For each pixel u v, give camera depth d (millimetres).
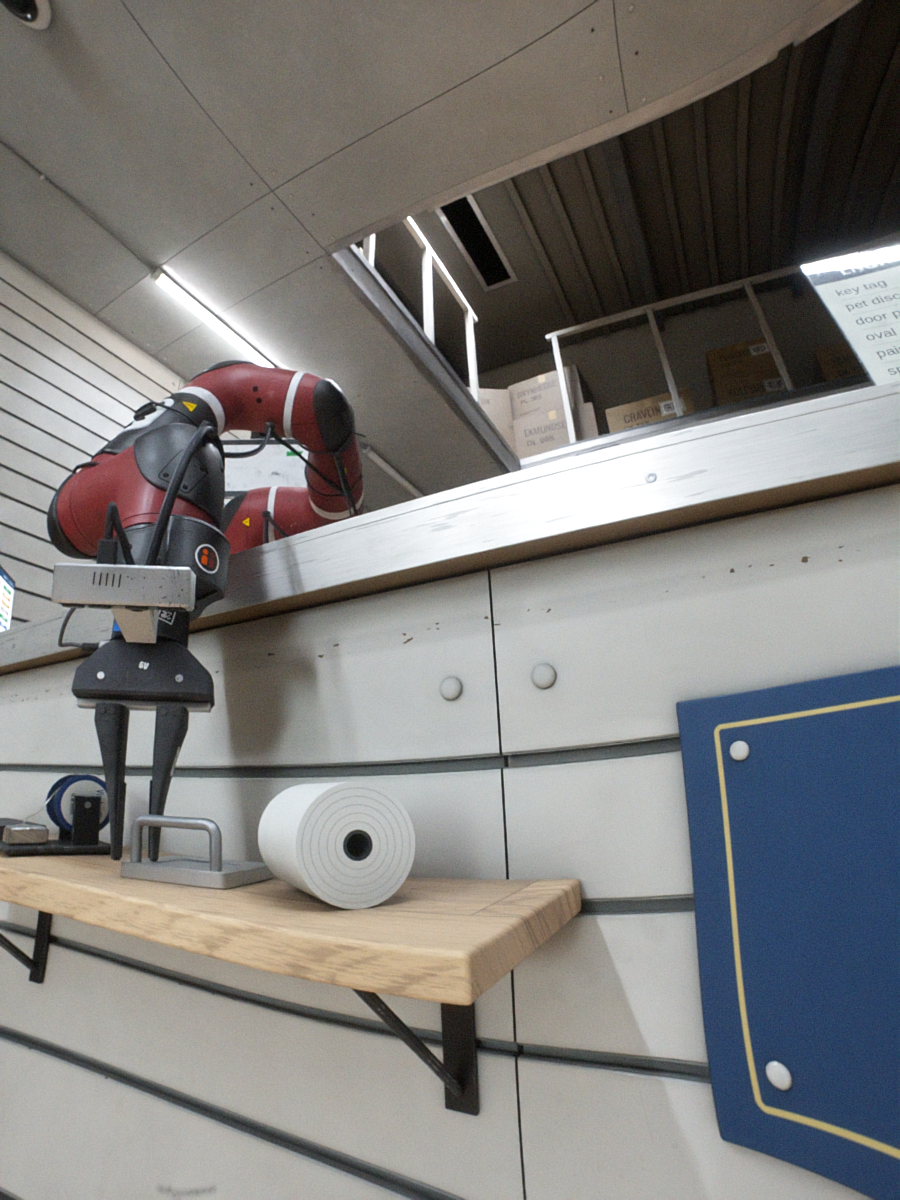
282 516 1151
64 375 1913
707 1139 264
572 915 311
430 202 1742
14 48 1271
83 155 1474
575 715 373
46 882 310
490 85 1377
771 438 329
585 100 1417
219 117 1411
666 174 3257
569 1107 295
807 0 1249
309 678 479
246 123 1434
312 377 817
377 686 447
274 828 306
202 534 413
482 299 4404
